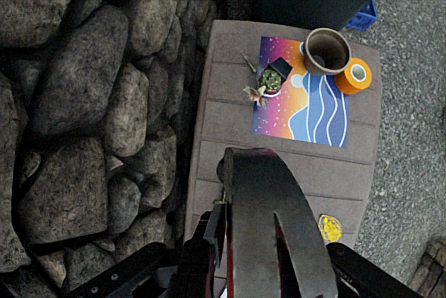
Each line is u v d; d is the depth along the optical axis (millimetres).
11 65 116
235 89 448
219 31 446
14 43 102
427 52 763
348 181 422
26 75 124
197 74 729
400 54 815
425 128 818
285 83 430
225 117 456
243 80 444
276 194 62
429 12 703
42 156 177
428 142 820
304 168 437
